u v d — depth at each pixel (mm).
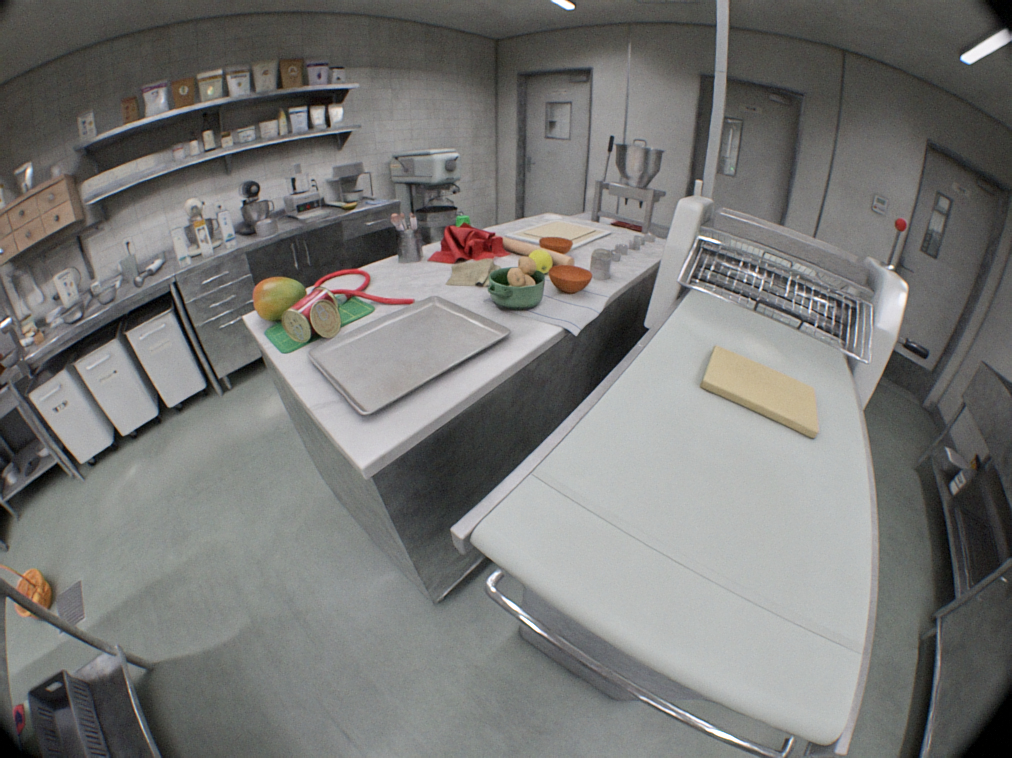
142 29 765
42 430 849
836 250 701
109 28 546
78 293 1208
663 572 305
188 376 1632
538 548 342
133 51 817
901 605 598
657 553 325
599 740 600
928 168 989
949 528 621
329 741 564
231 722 519
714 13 1379
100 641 401
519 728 653
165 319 1413
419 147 2898
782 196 2051
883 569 772
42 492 927
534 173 3597
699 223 832
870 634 171
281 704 627
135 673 502
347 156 2434
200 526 1109
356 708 672
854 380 561
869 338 531
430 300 873
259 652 755
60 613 494
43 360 820
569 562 326
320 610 930
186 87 1184
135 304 1223
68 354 1189
